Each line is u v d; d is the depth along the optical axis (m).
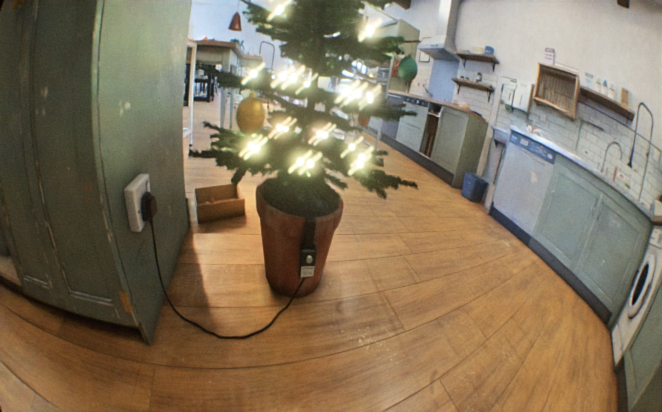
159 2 0.316
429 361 0.594
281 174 0.432
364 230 1.202
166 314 0.480
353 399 0.471
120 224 0.295
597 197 0.917
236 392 0.406
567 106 1.422
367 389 0.499
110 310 0.288
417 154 3.460
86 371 0.211
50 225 0.162
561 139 1.554
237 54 2.091
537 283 1.117
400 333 0.677
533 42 1.727
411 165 3.166
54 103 0.119
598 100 0.980
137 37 0.269
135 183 0.336
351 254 0.991
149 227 0.440
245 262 0.774
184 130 1.599
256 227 0.975
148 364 0.347
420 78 3.975
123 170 0.301
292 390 0.456
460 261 1.158
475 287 0.969
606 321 0.721
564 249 1.250
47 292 0.167
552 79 1.569
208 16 6.142
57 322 0.206
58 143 0.146
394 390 0.505
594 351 0.544
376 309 0.748
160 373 0.349
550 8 1.348
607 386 0.324
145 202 0.357
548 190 1.436
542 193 1.502
